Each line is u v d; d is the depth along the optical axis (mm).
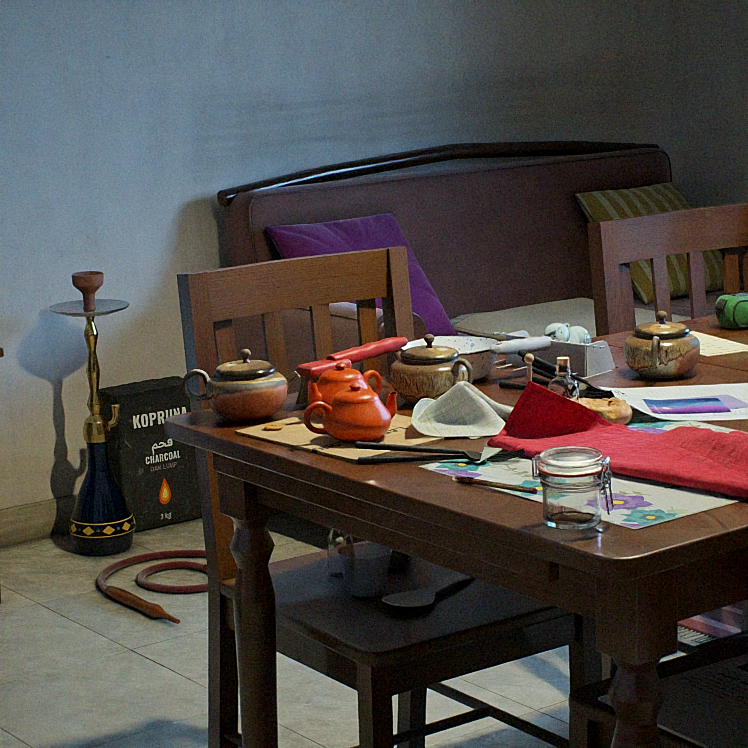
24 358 4708
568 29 5637
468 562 2294
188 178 4919
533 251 5411
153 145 4842
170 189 4891
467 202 5264
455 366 2656
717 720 2320
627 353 2819
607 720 2371
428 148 5295
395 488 2256
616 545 2010
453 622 2709
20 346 4697
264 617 2689
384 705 2625
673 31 5900
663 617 2070
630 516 2111
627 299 3394
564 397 2453
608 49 5746
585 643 2830
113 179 4787
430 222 5181
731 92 5751
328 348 3049
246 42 4966
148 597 4310
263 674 2706
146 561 4577
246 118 5000
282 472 2423
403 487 2260
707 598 2141
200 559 4581
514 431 2464
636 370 2818
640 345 2796
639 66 5835
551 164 5468
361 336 3085
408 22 5276
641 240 3395
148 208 4860
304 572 2955
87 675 3836
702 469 2265
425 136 5370
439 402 2551
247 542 2666
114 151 4777
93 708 3662
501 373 2881
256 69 4997
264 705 2716
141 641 4025
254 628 2688
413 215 5145
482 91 5472
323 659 2724
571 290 5500
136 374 4909
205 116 4923
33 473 4770
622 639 2067
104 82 4732
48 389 4761
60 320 4753
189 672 3837
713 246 3503
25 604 4286
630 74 5817
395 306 3089
